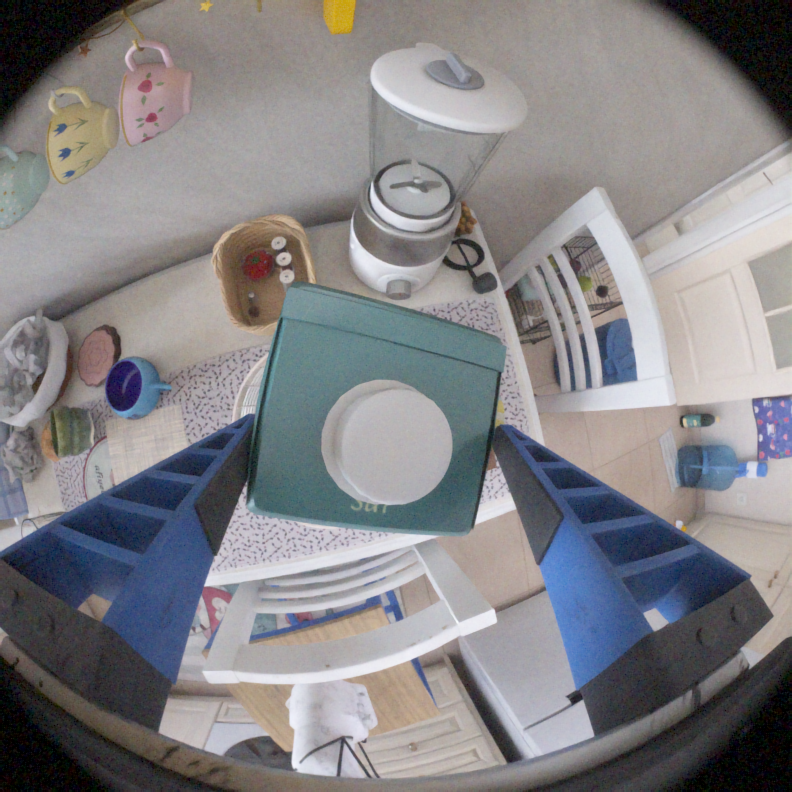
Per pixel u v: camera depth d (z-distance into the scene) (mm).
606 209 483
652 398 500
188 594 52
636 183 562
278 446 87
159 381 491
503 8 167
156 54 138
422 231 406
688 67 164
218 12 123
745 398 1050
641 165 483
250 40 176
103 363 481
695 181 503
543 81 291
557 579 61
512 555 1353
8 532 368
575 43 204
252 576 522
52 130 102
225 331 536
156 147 271
